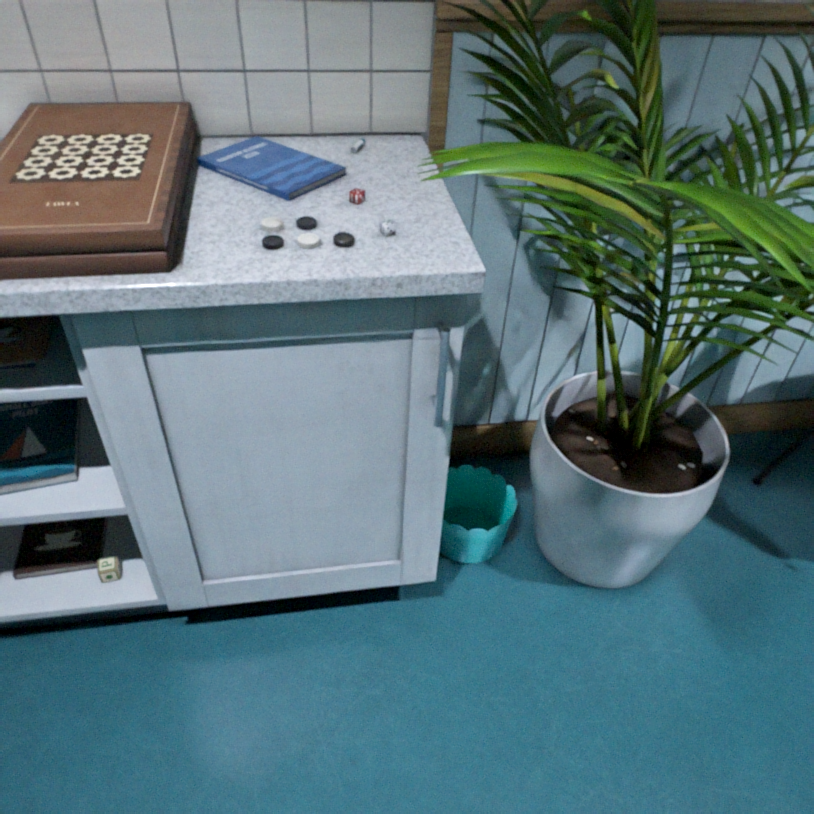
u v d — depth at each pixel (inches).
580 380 57.84
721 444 53.01
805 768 47.49
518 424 66.85
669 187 20.24
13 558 51.92
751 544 62.00
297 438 41.18
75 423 48.16
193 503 43.38
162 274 32.17
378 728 48.24
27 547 51.96
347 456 42.86
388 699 49.83
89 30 40.13
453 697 50.16
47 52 40.51
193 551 45.93
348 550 49.05
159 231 30.86
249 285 32.25
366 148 44.89
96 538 52.86
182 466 41.16
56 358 39.12
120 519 55.12
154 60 41.68
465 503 63.67
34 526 53.45
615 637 54.39
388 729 48.22
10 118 42.49
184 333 34.81
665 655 53.42
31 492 44.45
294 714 48.72
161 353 35.73
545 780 46.15
